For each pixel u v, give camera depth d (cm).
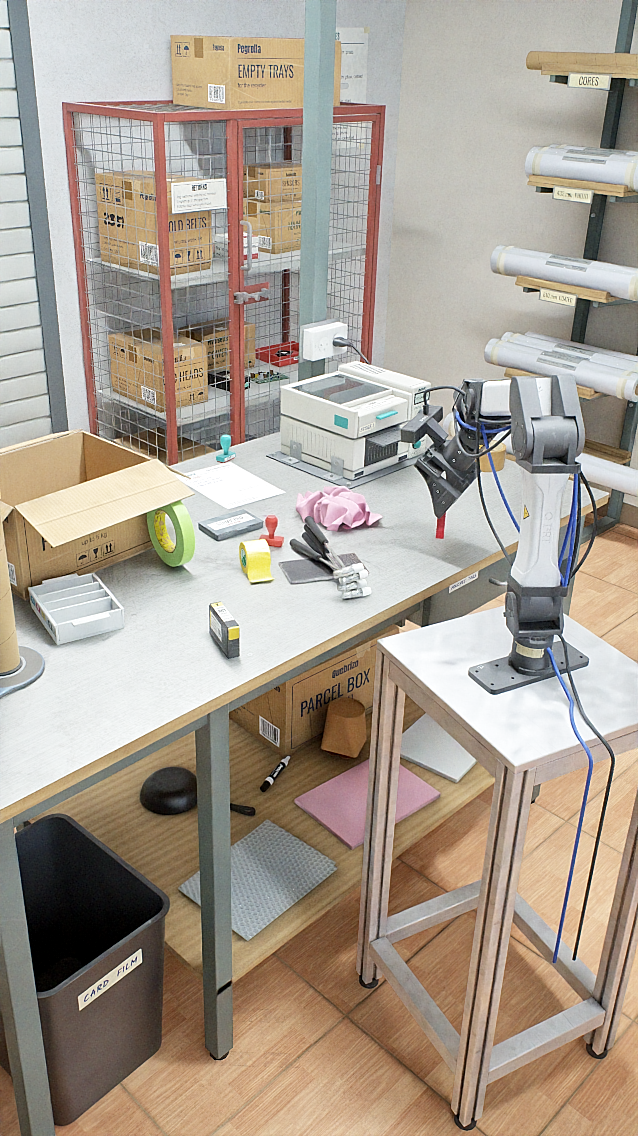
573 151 332.0
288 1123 179.4
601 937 218.2
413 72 411.2
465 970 209.4
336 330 245.1
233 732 245.7
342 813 219.3
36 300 326.9
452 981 206.9
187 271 321.2
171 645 158.9
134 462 186.5
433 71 404.6
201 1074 187.2
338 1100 183.4
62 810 219.8
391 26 402.7
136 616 166.5
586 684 159.2
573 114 369.3
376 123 347.0
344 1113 181.3
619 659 166.0
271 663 155.0
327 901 198.5
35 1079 152.4
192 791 221.3
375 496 213.0
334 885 202.3
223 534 192.2
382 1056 191.4
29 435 342.0
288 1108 181.8
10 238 313.1
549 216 388.4
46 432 346.4
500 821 148.5
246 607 170.1
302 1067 189.0
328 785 227.4
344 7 382.5
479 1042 167.9
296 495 212.4
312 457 225.6
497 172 398.3
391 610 172.4
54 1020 163.3
